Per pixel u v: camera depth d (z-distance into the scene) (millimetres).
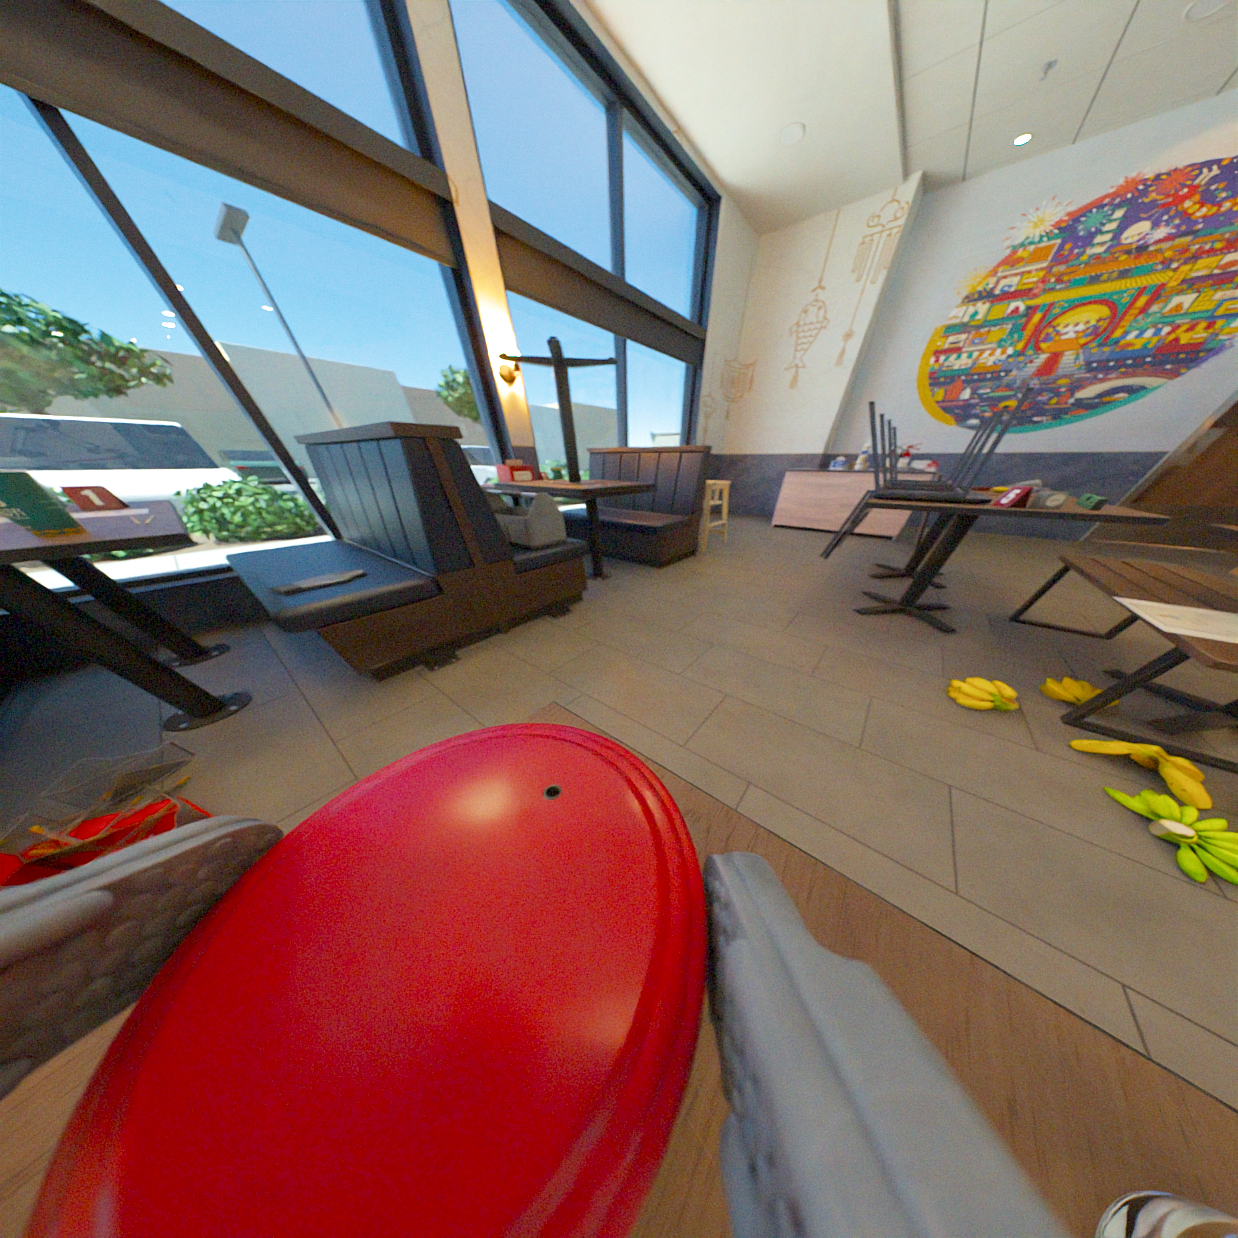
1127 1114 79
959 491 1305
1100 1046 89
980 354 3036
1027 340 2851
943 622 1566
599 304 2321
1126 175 2266
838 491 3337
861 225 2829
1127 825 721
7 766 848
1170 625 840
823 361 3446
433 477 1010
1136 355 2602
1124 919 573
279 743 920
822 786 805
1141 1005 482
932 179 2604
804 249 3094
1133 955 531
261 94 1081
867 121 2122
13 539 635
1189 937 552
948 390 3268
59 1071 84
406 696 1105
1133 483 2933
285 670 1238
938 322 3074
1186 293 2365
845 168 2463
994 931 558
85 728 969
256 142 1136
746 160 2400
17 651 1173
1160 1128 78
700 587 2068
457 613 1274
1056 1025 92
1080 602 1870
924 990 98
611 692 1128
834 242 2967
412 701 1082
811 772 841
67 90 904
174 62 988
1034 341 2834
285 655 1333
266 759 871
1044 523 3380
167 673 919
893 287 3114
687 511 2399
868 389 3598
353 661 1061
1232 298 2286
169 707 1052
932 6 1615
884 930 110
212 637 1465
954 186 2655
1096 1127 78
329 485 1480
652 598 1900
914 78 1919
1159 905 591
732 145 2287
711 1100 81
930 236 2846
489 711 1041
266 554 1411
